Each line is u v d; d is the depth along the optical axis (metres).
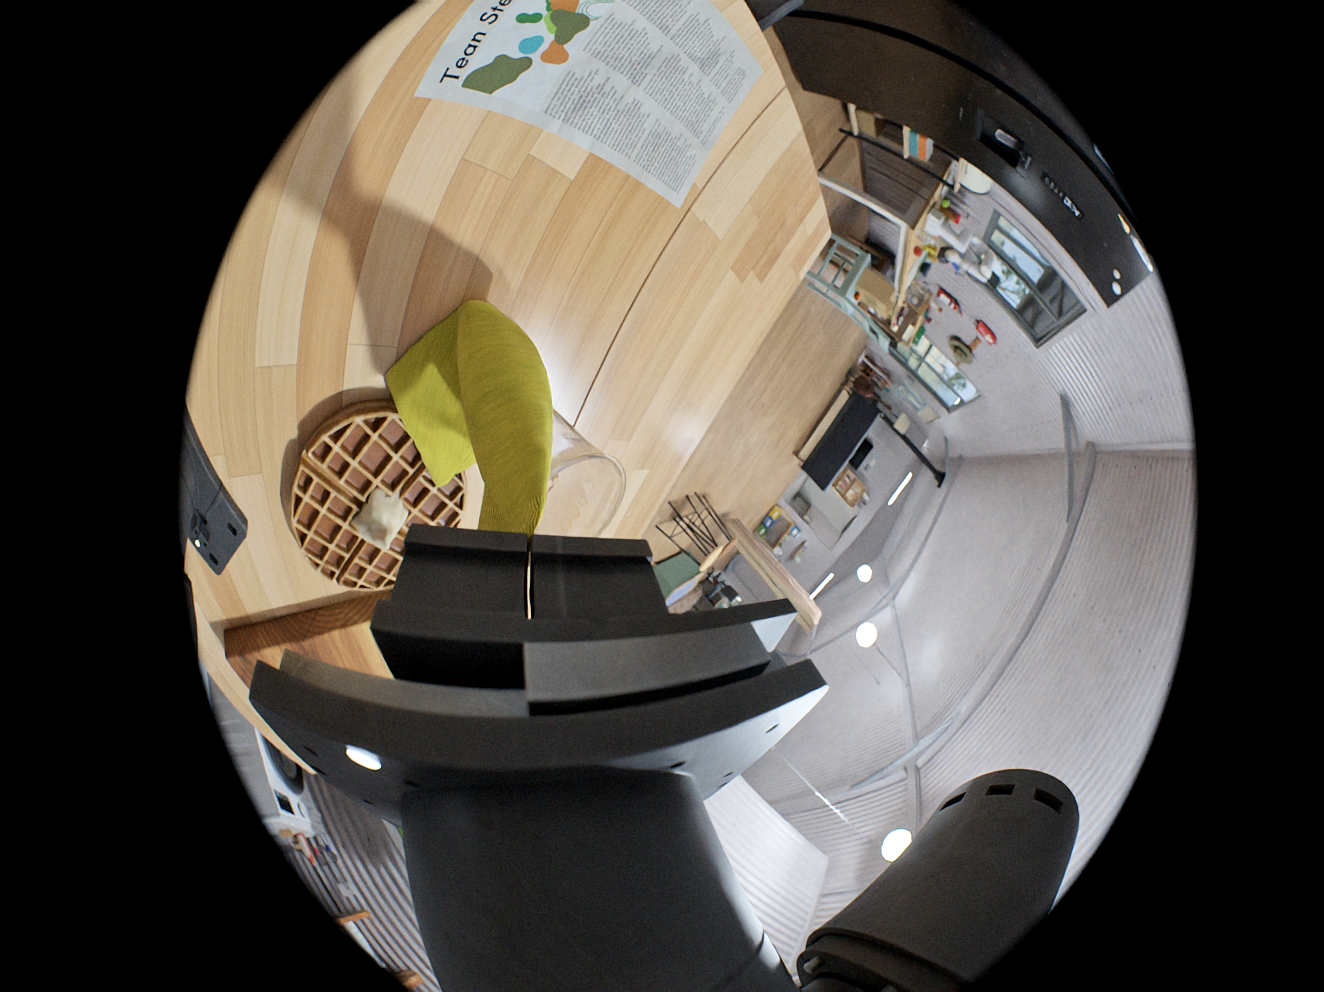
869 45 0.300
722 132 0.180
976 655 2.288
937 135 0.500
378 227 0.076
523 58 0.059
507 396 0.146
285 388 0.066
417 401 0.155
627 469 0.451
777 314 0.462
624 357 0.308
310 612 0.132
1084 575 0.982
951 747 1.840
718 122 0.170
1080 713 0.513
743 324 0.418
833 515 11.440
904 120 0.564
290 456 0.086
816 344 3.358
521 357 0.159
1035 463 2.272
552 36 0.055
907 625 4.817
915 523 7.459
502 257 0.155
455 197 0.103
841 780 2.899
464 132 0.076
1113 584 0.585
